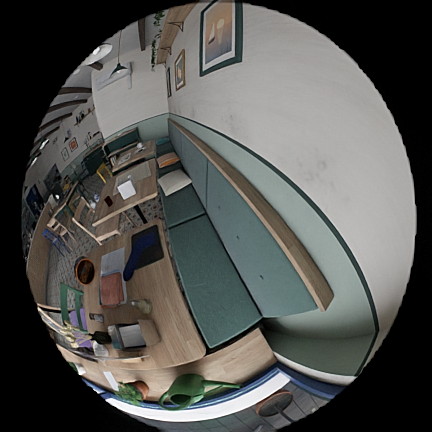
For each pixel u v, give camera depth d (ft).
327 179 0.651
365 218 0.391
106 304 1.049
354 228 0.500
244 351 1.493
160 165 4.883
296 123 0.696
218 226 2.821
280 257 1.210
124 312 1.138
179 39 1.080
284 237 1.135
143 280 1.490
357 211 0.455
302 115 0.605
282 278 1.233
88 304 0.975
